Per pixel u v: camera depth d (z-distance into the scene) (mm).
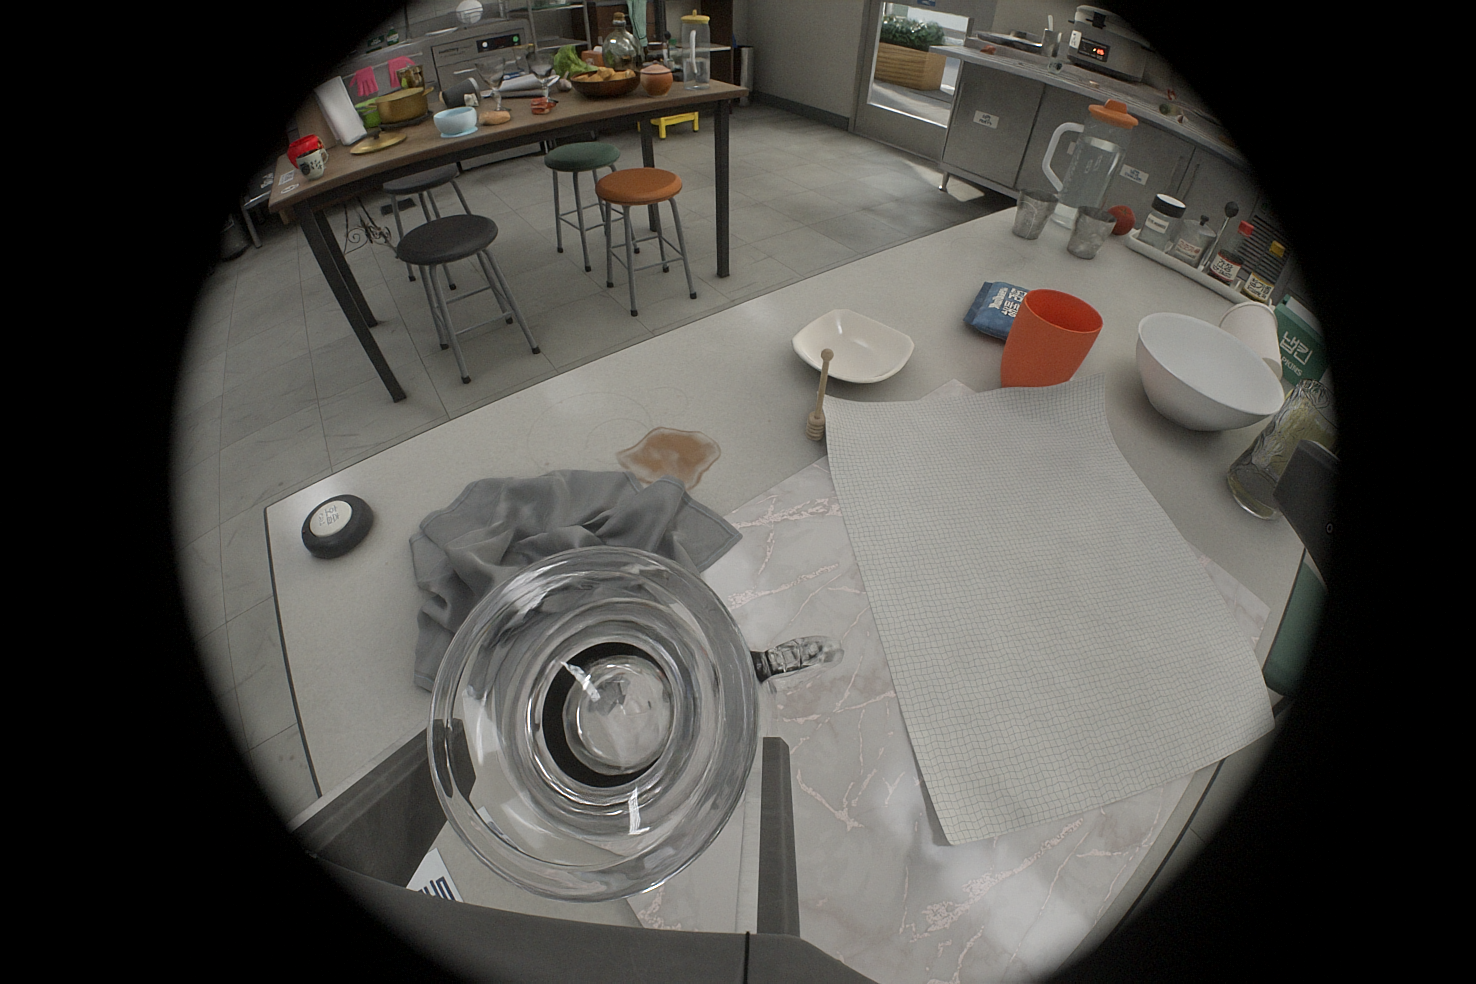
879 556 451
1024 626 410
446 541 444
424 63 2615
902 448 541
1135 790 322
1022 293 715
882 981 255
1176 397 540
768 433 554
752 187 3061
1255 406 556
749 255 2444
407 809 94
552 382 600
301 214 1172
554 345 1919
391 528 456
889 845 307
